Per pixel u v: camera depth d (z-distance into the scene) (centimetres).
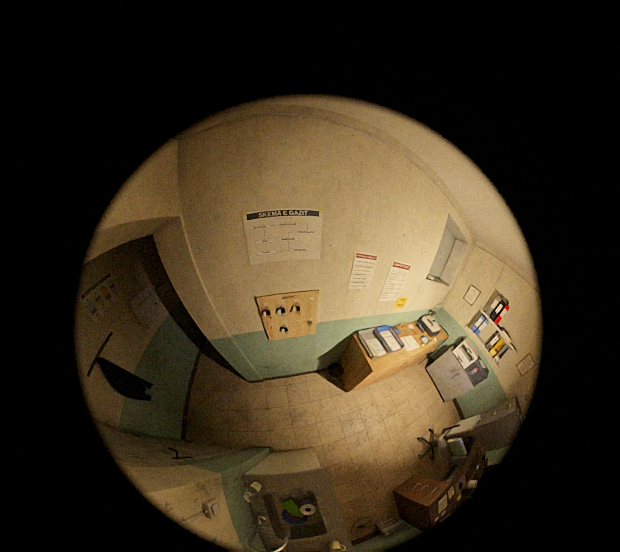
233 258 53.1
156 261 76.7
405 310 125.1
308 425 132.1
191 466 19.8
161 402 71.3
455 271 91.4
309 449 101.3
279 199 37.0
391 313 122.1
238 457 56.1
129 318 44.5
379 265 75.0
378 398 154.5
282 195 35.7
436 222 43.7
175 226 25.2
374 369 99.8
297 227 49.7
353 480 71.8
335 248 62.3
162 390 80.7
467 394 85.6
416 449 81.8
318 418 139.2
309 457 73.1
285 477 40.6
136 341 54.4
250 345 108.5
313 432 125.2
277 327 97.3
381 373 123.1
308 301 85.6
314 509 23.8
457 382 99.7
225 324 83.8
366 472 77.4
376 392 161.9
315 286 79.7
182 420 94.4
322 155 20.3
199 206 25.6
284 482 37.8
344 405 151.5
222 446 93.9
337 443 113.1
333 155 20.1
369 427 124.5
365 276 80.3
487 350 54.4
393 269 78.6
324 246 60.5
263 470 48.5
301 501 31.7
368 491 54.8
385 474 68.5
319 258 65.3
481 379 55.7
